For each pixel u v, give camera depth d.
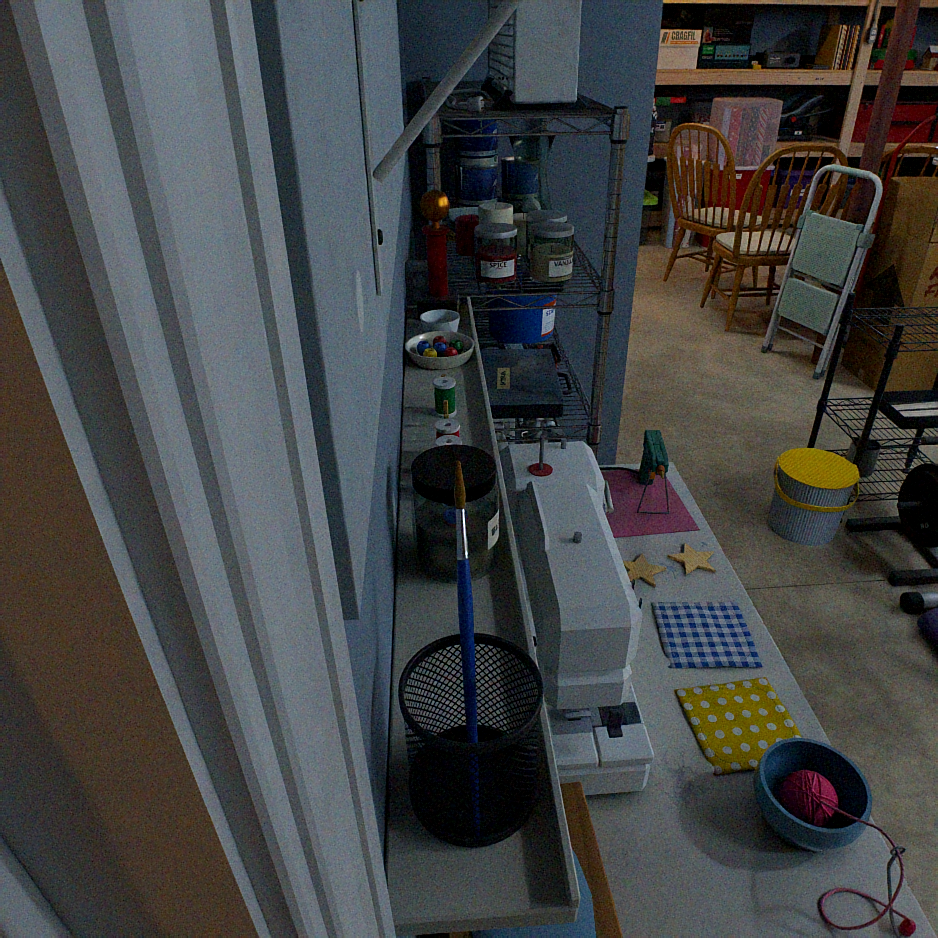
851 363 3.640
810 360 3.780
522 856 0.413
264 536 0.132
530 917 0.388
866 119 5.734
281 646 0.143
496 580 0.618
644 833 0.831
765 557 2.410
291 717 0.138
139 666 0.104
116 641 0.101
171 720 0.111
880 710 1.866
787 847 0.812
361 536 0.275
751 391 3.474
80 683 0.105
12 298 0.074
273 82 0.164
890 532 2.514
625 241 2.225
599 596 0.744
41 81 0.068
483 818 0.430
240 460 0.120
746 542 2.481
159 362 0.090
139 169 0.081
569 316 2.349
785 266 5.211
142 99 0.079
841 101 5.910
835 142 5.823
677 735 0.946
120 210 0.080
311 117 0.197
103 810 0.123
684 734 0.947
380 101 0.525
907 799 1.647
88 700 0.107
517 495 0.936
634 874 0.790
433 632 0.567
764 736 0.937
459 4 1.851
